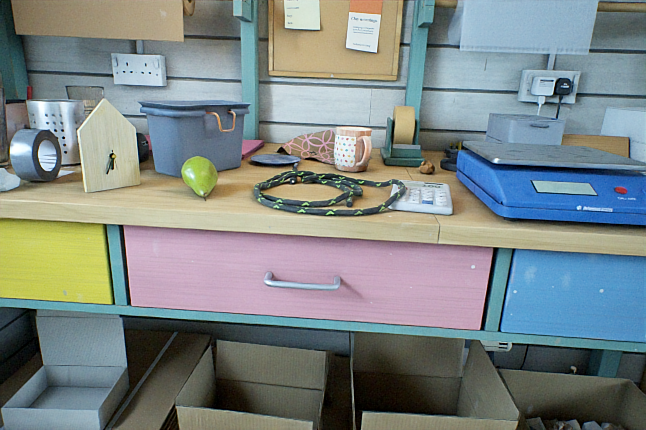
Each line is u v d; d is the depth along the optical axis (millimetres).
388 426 896
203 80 1325
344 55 1262
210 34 1281
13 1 1120
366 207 700
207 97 1336
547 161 692
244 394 1175
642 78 1240
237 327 1570
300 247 681
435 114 1305
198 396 1057
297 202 684
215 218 649
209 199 709
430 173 979
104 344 1174
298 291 704
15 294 741
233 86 1321
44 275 727
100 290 728
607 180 677
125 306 739
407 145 1040
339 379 1418
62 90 1360
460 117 1303
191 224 654
